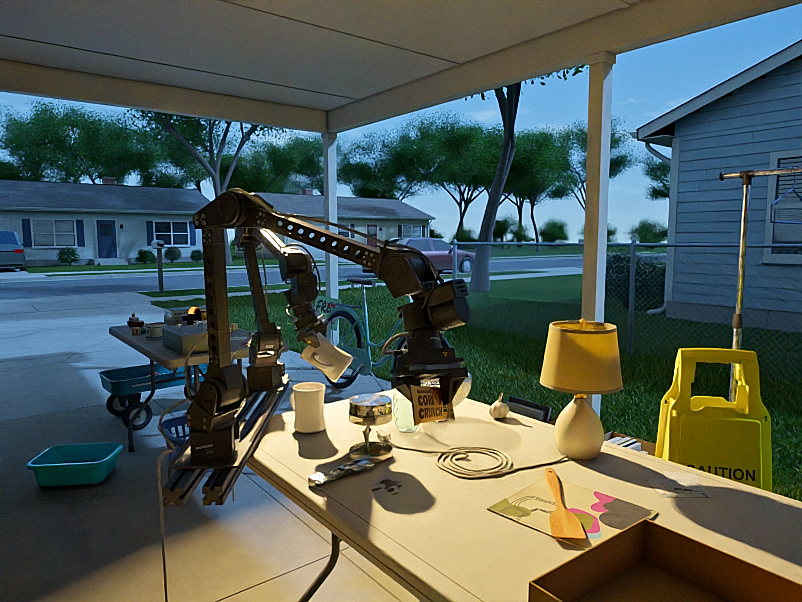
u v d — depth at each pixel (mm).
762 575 752
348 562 2179
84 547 2287
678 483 1181
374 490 1158
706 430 1482
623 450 1372
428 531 996
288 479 1215
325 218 5282
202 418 1186
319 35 3219
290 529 2429
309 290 1460
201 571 2121
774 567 880
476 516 1049
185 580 2065
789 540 958
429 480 1207
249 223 1096
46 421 3885
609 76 2988
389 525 1017
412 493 1145
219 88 4337
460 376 904
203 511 2592
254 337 1756
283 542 2324
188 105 4354
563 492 1140
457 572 873
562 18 2980
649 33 2744
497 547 943
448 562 900
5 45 3346
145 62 3665
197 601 1944
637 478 1212
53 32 3143
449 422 1588
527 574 866
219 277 1170
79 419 3928
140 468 3082
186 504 2661
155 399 4418
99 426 3779
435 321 904
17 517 2535
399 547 944
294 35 3217
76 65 3742
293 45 3383
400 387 902
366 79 4112
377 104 4518
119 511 2592
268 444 1422
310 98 4660
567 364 1265
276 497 2731
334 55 3571
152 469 3068
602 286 3119
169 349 2662
